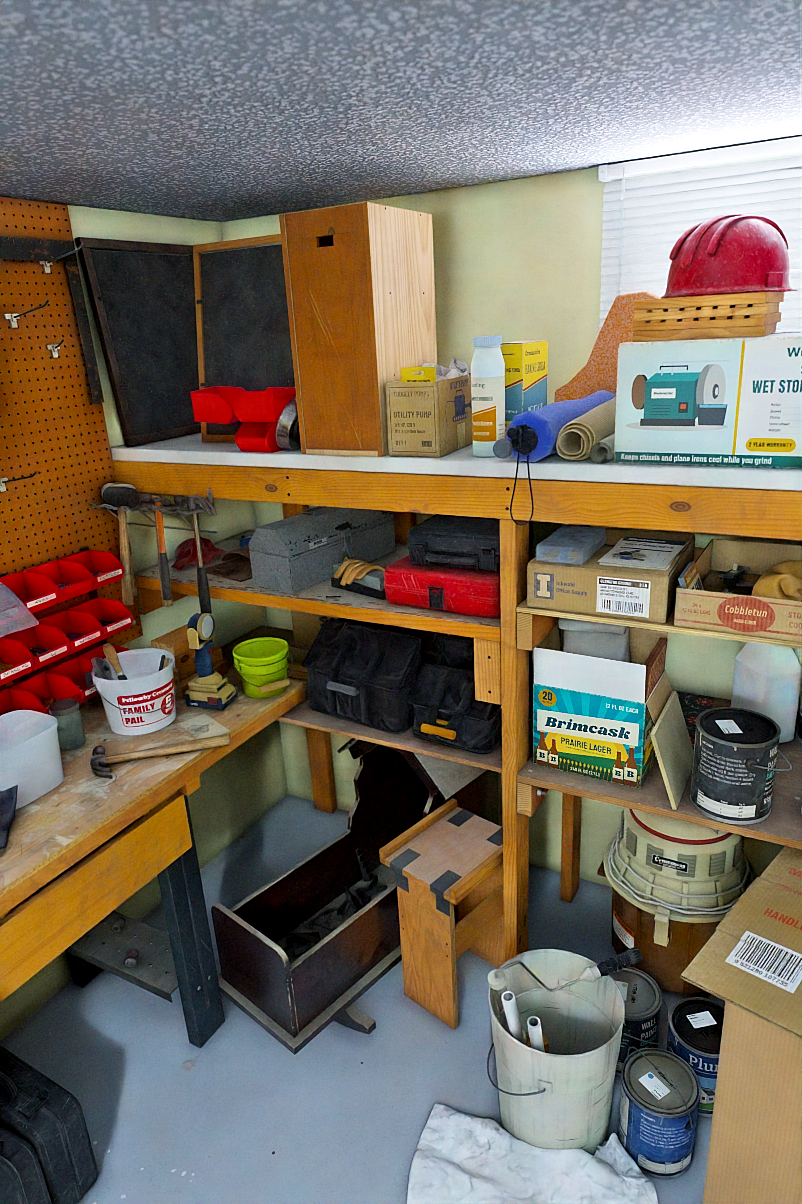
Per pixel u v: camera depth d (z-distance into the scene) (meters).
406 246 1.802
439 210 2.180
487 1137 1.815
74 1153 1.711
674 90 1.306
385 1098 1.955
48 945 1.609
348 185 2.007
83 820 1.678
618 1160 1.753
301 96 1.218
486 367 1.665
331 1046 2.105
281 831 3.021
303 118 1.345
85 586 2.038
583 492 1.603
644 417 1.523
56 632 2.025
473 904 2.318
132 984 2.345
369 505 1.867
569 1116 1.697
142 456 2.185
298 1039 1.987
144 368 2.266
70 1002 2.294
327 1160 1.817
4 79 1.061
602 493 1.585
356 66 1.092
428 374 1.752
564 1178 1.717
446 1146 1.829
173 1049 2.123
